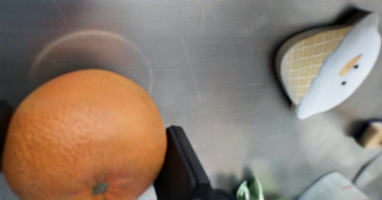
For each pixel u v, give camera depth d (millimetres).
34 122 75
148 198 185
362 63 179
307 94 174
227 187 226
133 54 114
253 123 184
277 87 171
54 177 74
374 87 230
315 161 275
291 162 251
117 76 96
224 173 209
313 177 302
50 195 77
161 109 140
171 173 102
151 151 90
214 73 140
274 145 216
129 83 98
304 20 145
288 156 240
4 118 81
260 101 172
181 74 132
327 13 149
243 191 214
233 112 167
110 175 84
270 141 209
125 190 93
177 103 142
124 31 106
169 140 110
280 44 148
